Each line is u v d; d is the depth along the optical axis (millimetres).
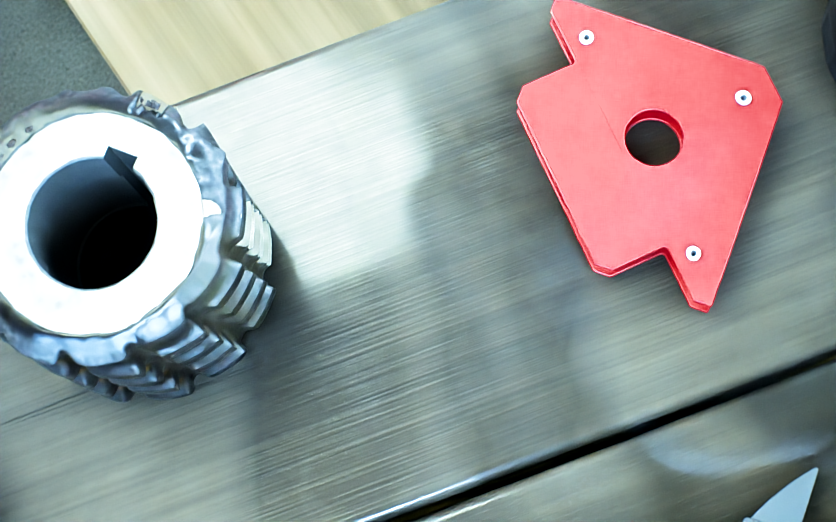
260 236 520
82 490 543
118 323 468
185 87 744
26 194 478
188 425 545
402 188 556
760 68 540
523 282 547
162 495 541
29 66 1390
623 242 532
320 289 551
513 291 546
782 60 556
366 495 536
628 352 539
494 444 536
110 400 549
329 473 538
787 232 543
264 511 537
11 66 1391
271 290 536
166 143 478
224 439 543
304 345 548
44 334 470
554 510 530
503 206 552
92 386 505
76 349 469
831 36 530
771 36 558
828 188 545
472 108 560
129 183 511
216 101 568
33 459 547
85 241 537
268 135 564
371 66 566
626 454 532
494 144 557
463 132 559
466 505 533
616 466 532
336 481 538
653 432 534
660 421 557
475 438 537
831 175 546
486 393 540
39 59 1390
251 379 547
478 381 541
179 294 469
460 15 567
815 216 544
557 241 549
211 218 474
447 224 553
